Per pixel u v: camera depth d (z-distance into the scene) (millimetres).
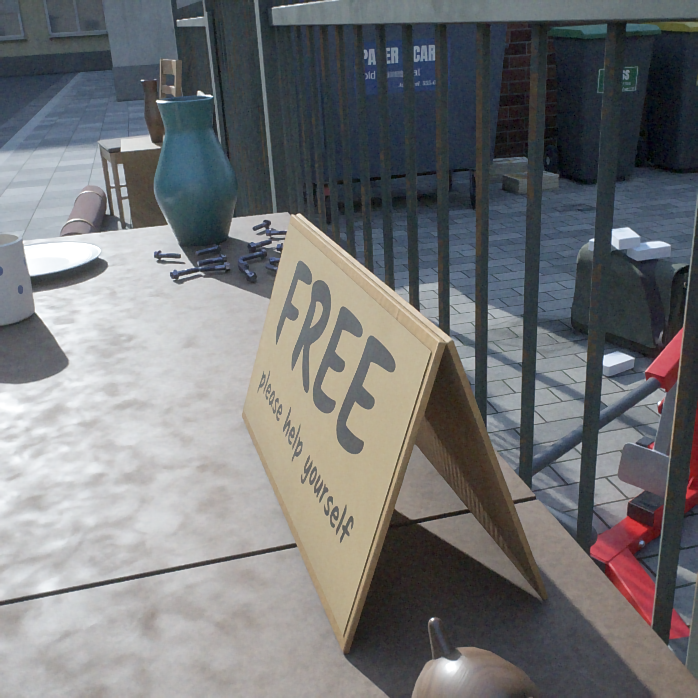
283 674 437
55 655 460
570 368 2553
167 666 447
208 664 447
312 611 482
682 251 3651
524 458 772
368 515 442
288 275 651
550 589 489
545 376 2508
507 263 3626
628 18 501
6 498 618
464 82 4332
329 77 1355
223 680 436
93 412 749
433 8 813
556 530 543
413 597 489
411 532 550
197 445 680
